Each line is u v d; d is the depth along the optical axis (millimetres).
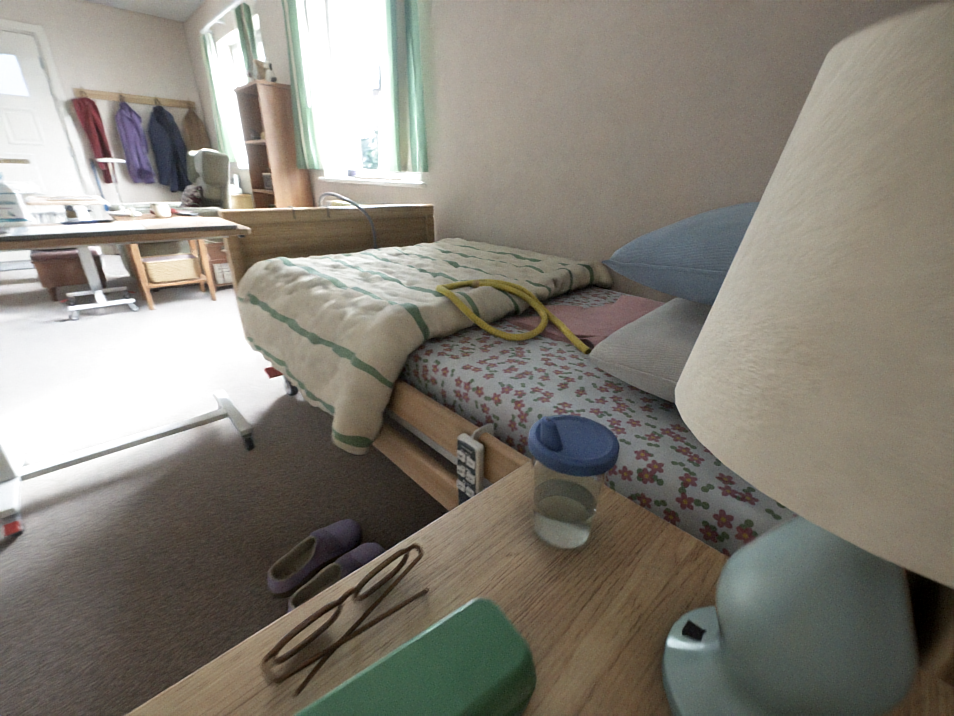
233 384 2003
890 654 207
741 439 172
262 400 1872
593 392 776
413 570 380
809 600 219
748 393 171
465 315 1015
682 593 366
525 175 1800
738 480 558
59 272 3066
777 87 1126
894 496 132
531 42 1619
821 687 214
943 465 124
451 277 1316
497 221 1985
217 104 4128
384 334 905
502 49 1722
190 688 289
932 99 122
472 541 412
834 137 148
